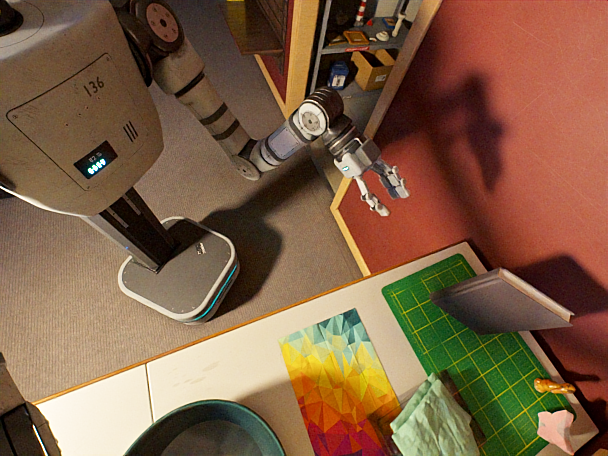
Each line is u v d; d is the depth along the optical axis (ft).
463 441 1.653
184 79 1.690
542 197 1.964
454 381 1.943
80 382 3.705
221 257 3.955
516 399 1.946
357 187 4.446
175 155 5.761
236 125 2.056
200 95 1.803
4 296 4.063
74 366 3.780
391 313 2.125
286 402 1.745
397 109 3.093
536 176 1.963
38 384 3.631
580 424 1.936
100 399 1.617
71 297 4.186
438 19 2.332
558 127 1.766
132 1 1.413
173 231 4.039
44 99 1.080
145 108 1.618
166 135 5.985
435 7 2.279
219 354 1.820
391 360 1.959
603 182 1.636
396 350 1.997
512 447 1.799
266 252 5.005
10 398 0.899
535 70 1.796
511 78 1.940
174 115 6.304
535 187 1.989
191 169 5.648
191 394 1.693
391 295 2.186
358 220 4.733
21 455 0.804
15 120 1.036
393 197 1.772
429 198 3.010
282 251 5.061
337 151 1.526
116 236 2.746
